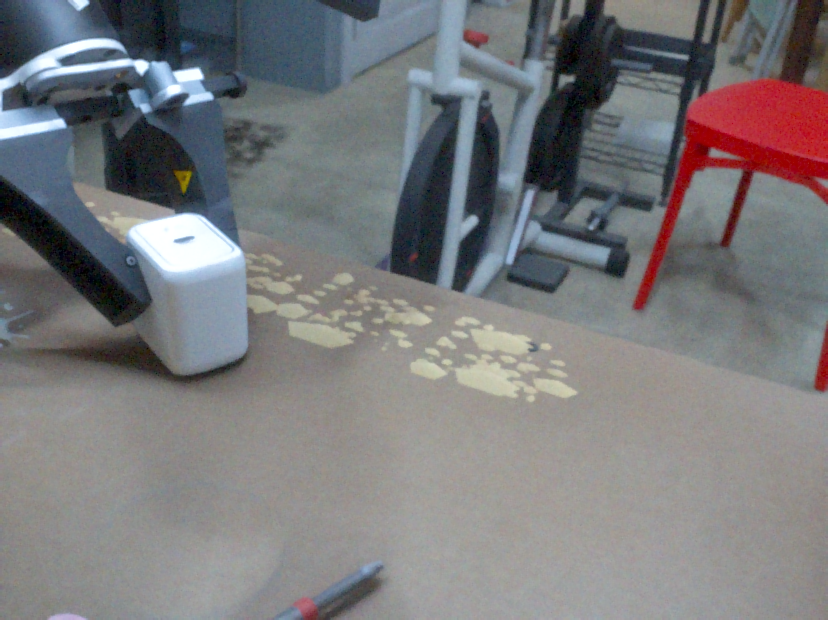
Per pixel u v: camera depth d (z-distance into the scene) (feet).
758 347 7.060
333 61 11.074
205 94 1.473
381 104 10.946
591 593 1.024
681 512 1.139
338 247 7.984
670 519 1.128
